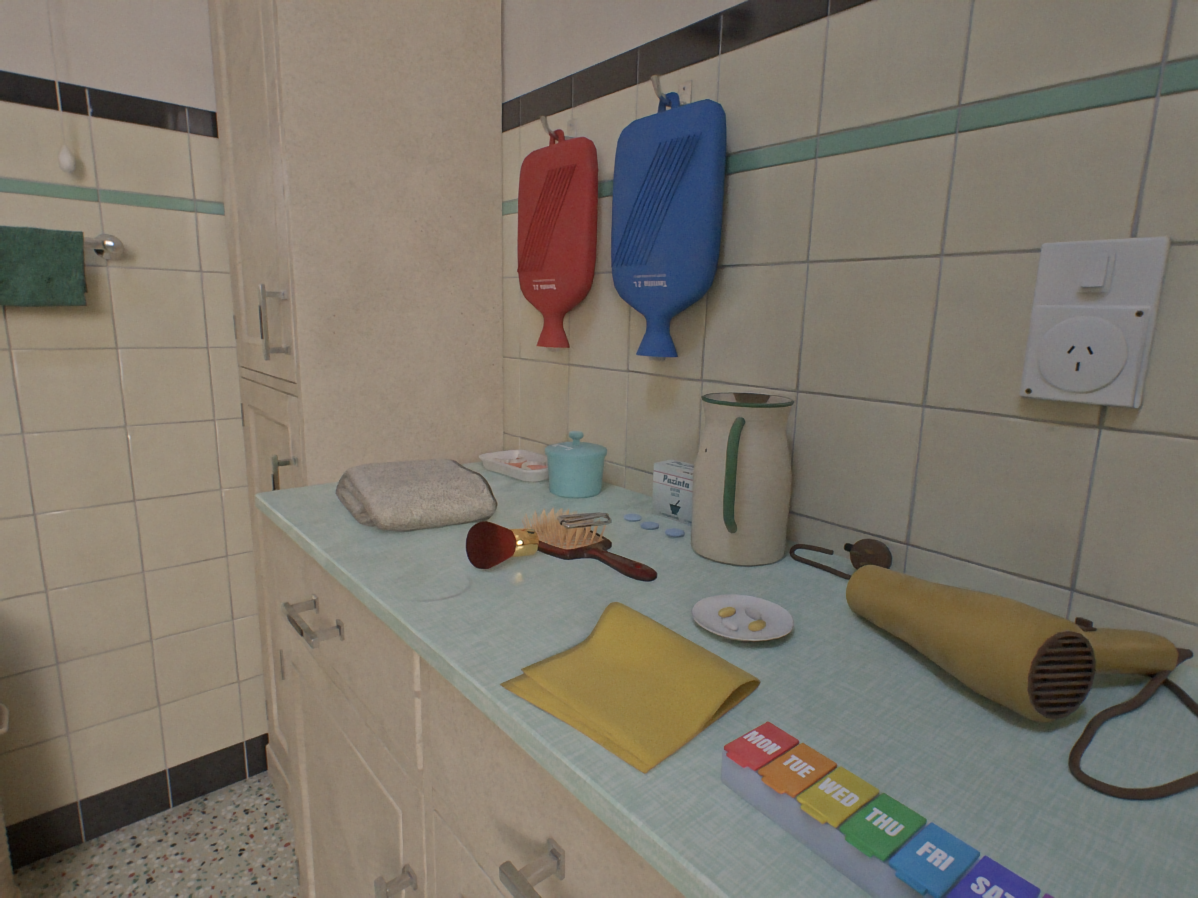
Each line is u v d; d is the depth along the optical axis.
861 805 0.344
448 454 1.259
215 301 1.365
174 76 1.267
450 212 1.182
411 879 0.673
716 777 0.399
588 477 0.994
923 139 0.665
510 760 0.489
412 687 0.620
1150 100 0.529
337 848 0.913
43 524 1.241
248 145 1.160
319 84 1.009
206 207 1.328
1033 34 0.583
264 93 1.029
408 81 1.096
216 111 1.290
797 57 0.758
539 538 0.787
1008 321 0.623
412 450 1.208
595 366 1.092
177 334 1.331
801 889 0.322
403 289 1.148
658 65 0.918
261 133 1.093
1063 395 0.581
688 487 0.873
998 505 0.646
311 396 1.076
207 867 1.318
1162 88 0.522
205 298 1.353
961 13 0.625
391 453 1.183
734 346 0.870
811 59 0.745
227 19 1.175
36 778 1.297
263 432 1.299
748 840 0.351
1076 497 0.596
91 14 1.175
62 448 1.241
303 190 1.018
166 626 1.403
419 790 0.645
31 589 1.245
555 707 0.457
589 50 1.032
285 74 0.977
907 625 0.535
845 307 0.746
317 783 0.958
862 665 0.533
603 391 1.084
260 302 1.045
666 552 0.779
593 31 1.021
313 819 1.000
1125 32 0.536
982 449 0.652
